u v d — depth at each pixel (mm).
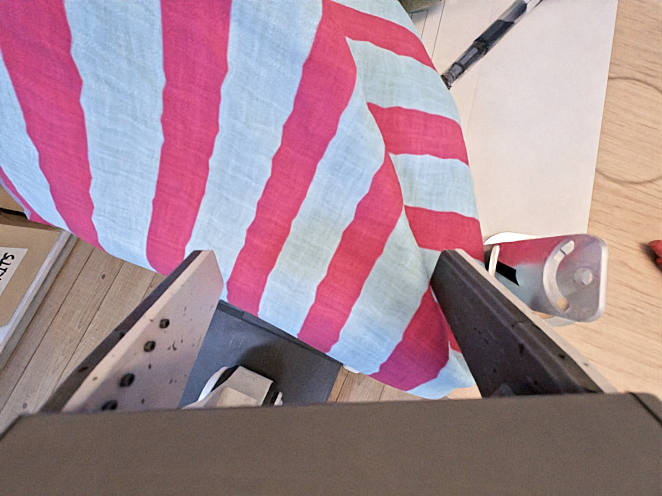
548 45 138
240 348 730
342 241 110
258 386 582
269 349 728
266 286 114
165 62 79
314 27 74
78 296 928
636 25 139
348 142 98
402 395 863
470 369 75
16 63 75
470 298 75
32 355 906
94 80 80
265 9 69
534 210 127
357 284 108
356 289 109
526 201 128
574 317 69
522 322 59
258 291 116
